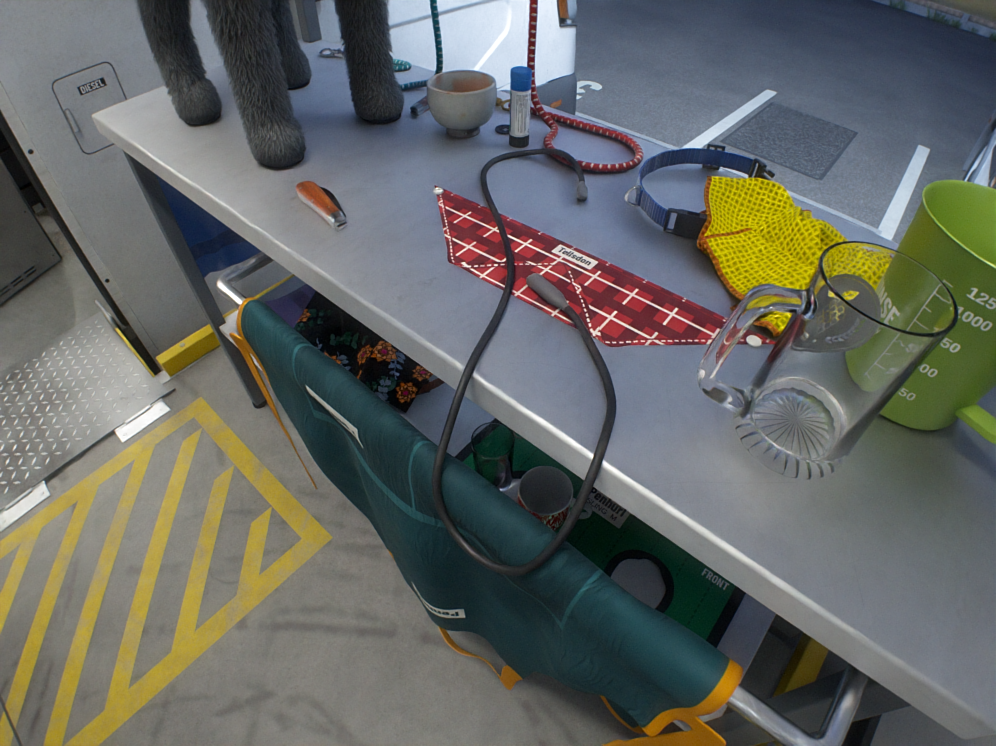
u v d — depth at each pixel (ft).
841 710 0.950
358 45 2.040
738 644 2.375
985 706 0.792
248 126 1.894
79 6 3.281
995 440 1.032
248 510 3.867
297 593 3.469
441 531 1.548
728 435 1.200
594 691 1.414
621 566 2.642
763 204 1.743
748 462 1.152
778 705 1.487
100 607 3.320
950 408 1.115
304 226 1.746
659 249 1.673
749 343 1.392
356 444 1.627
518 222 1.758
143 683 3.019
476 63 6.812
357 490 2.137
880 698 1.053
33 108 3.406
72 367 4.767
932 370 1.064
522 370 1.326
